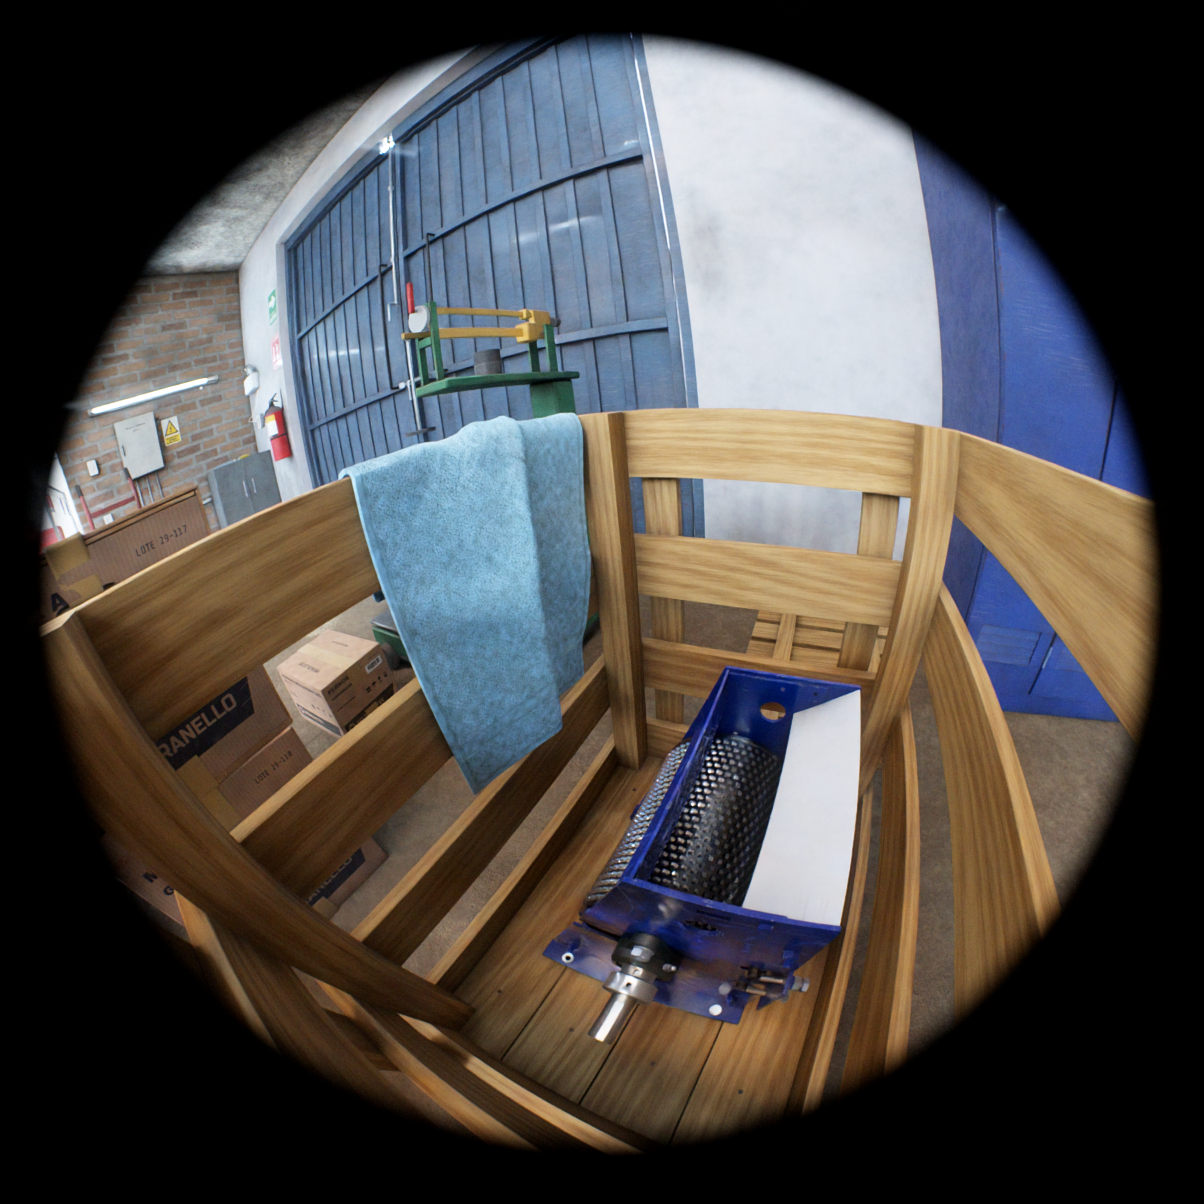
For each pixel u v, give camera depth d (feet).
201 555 0.536
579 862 1.920
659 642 2.200
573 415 1.626
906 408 2.999
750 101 1.947
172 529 1.037
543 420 1.464
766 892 0.774
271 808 0.684
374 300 5.743
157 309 5.084
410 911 1.051
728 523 4.489
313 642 3.642
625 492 1.821
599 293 4.277
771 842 0.919
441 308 2.277
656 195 3.229
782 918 0.614
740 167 2.460
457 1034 0.962
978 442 0.833
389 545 0.961
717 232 2.989
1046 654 1.959
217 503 8.188
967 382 2.070
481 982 1.269
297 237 5.537
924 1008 0.883
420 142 3.732
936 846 1.678
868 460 1.315
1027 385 1.415
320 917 0.694
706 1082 0.781
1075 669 1.804
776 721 1.422
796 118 1.889
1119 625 0.281
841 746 1.052
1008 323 1.312
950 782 0.803
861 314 2.789
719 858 1.064
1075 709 1.950
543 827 2.452
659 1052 0.934
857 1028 0.596
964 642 0.956
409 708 1.084
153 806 0.343
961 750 0.795
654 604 2.142
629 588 1.980
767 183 2.457
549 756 1.798
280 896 0.539
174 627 0.490
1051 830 1.337
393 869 2.098
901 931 0.702
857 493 3.643
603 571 1.939
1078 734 1.818
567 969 1.349
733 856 1.087
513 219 4.082
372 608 5.824
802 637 3.937
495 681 1.324
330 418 7.572
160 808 0.354
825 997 0.939
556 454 1.519
